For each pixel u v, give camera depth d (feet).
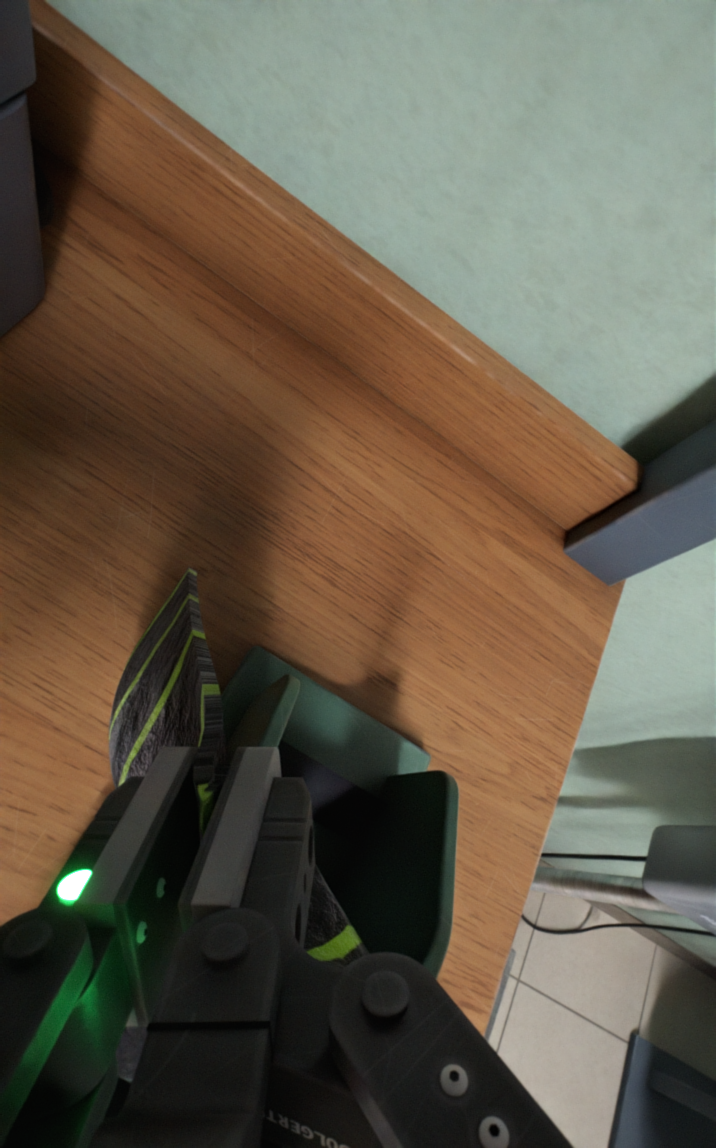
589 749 2.392
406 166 0.988
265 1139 0.234
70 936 0.242
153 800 0.321
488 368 1.075
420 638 1.090
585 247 0.967
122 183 1.090
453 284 1.115
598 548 1.221
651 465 1.147
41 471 0.932
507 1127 0.180
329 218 1.118
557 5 0.762
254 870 0.294
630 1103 3.966
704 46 0.735
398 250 1.109
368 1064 0.196
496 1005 3.637
